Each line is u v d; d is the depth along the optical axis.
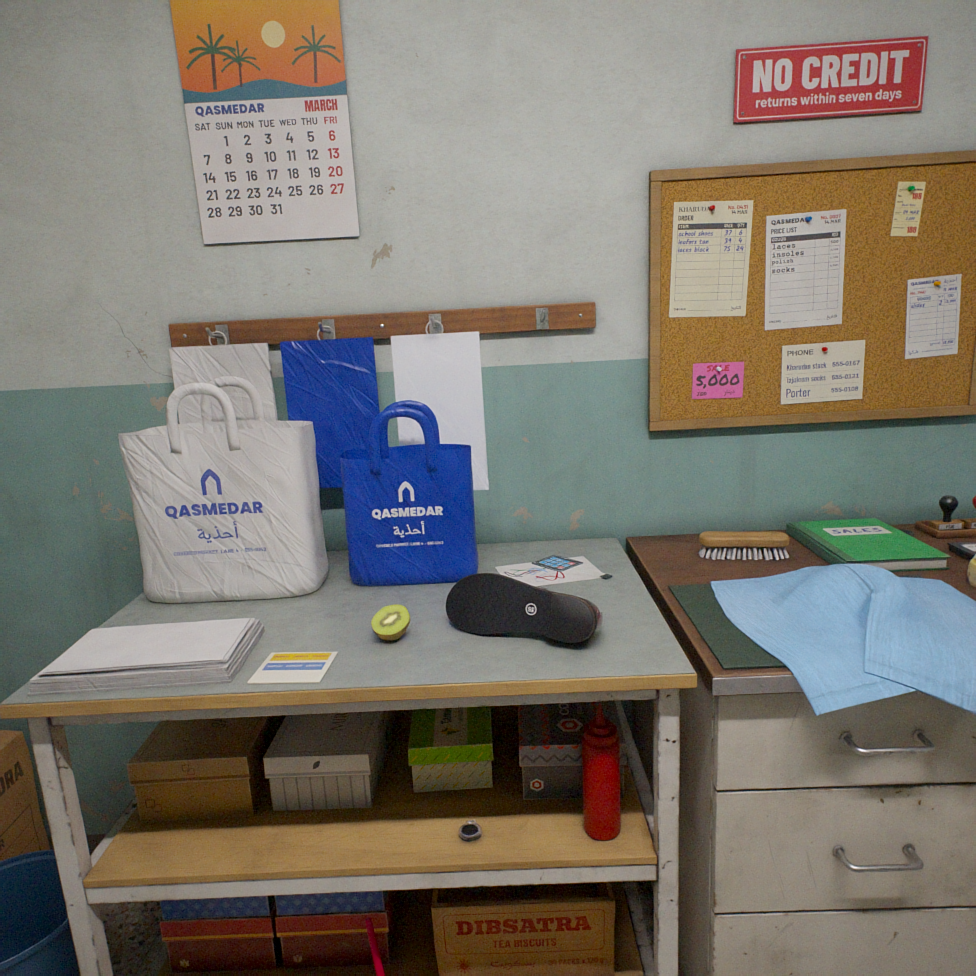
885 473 1.500
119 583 1.567
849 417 1.452
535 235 1.395
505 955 1.193
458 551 1.300
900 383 1.441
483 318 1.417
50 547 1.549
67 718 0.994
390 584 1.311
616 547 1.464
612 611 1.150
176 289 1.423
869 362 1.432
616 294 1.420
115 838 1.137
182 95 1.343
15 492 1.521
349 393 1.418
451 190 1.377
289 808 1.177
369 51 1.324
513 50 1.322
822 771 0.987
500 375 1.458
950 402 1.449
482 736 1.206
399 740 1.359
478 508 1.523
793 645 0.984
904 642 0.951
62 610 1.582
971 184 1.355
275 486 1.231
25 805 1.594
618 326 1.434
